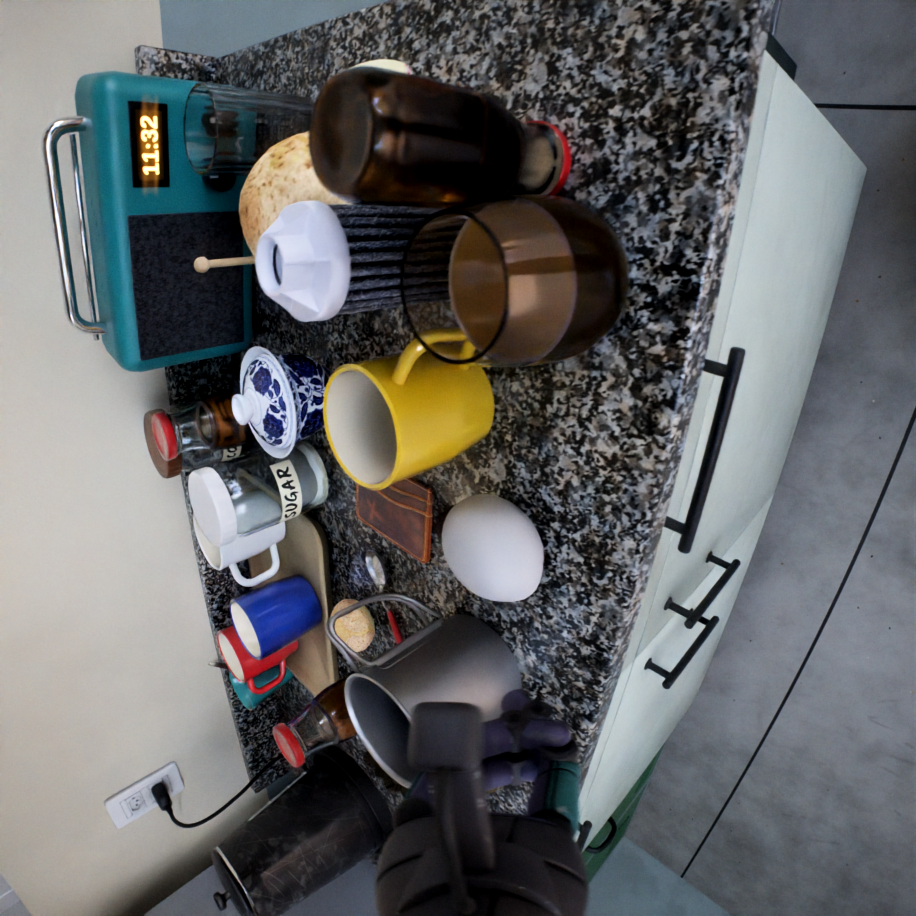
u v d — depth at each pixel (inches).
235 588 30.52
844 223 28.11
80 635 25.00
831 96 31.63
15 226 17.92
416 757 4.10
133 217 16.73
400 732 17.79
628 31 9.77
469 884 4.57
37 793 25.54
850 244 33.56
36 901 27.42
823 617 41.44
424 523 18.38
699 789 54.60
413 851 5.14
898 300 32.50
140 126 15.62
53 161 15.40
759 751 48.46
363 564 22.34
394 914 4.74
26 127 17.09
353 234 10.86
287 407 17.82
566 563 14.86
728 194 9.88
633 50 9.83
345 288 10.92
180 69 19.38
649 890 58.39
